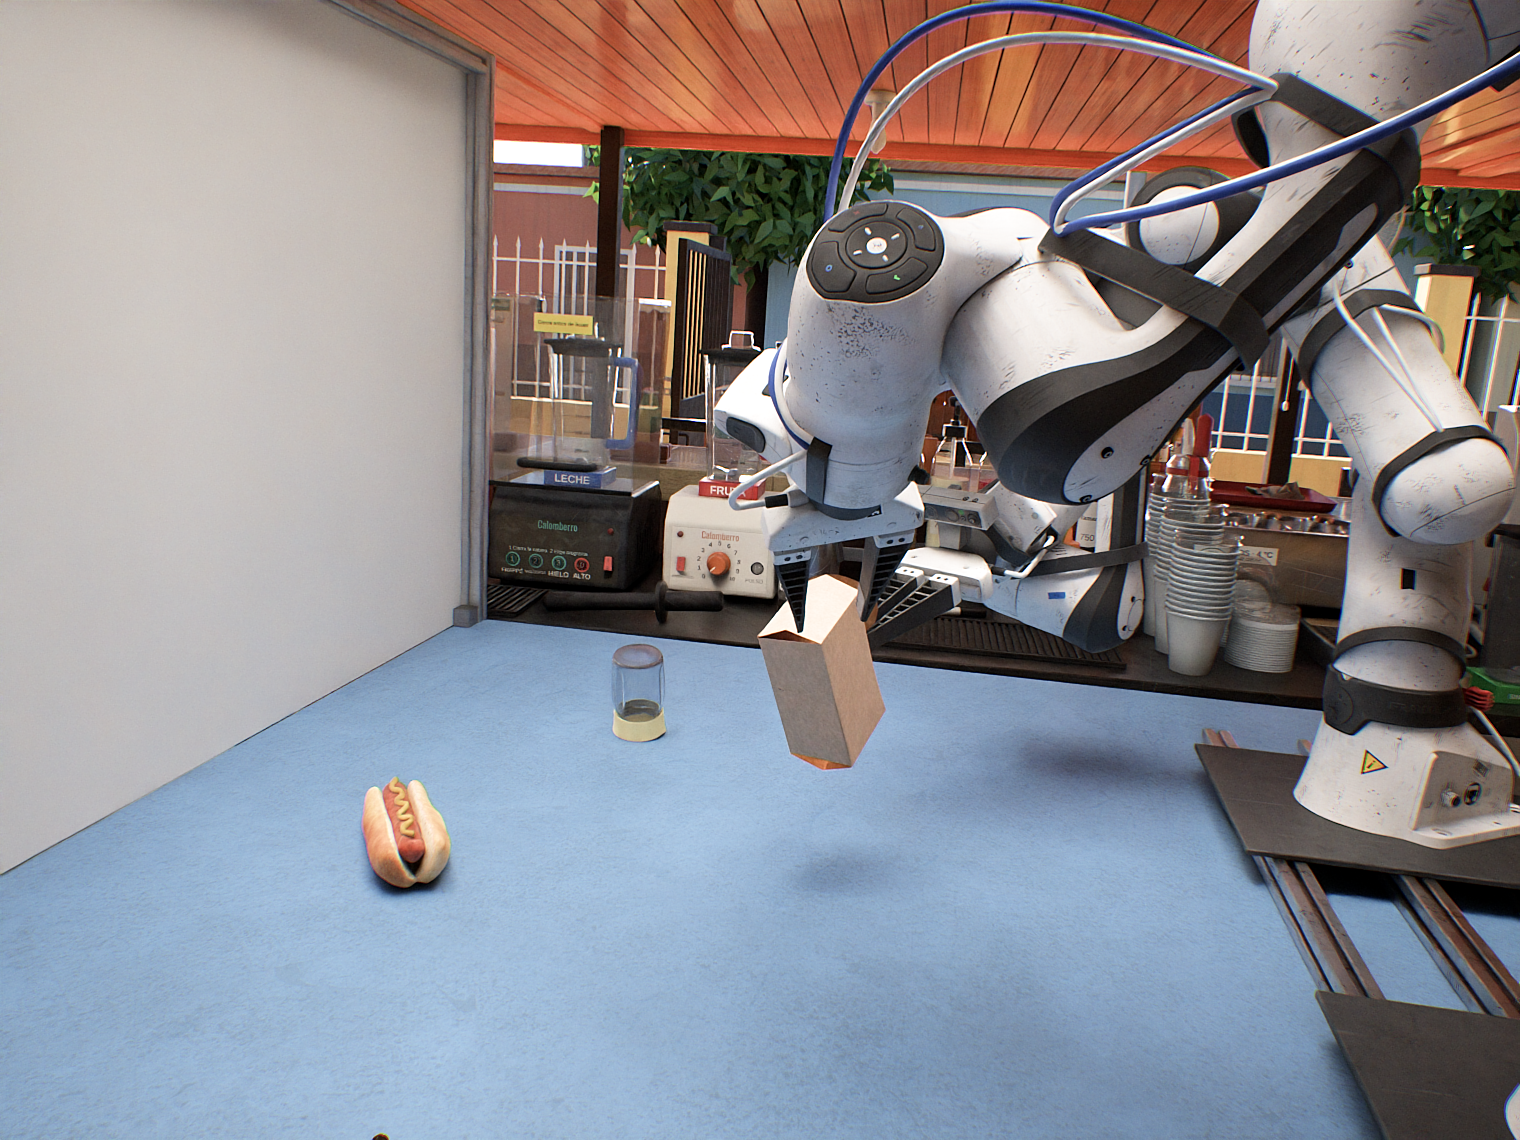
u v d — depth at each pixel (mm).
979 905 1043
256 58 1214
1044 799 1290
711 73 3597
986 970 938
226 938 914
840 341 636
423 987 866
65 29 966
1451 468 1035
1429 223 14835
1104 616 1242
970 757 1401
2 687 970
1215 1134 761
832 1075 796
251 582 1295
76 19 977
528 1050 802
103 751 1093
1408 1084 763
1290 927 1027
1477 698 1178
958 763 1380
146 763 1154
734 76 3621
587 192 16007
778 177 14855
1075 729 1524
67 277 995
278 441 1319
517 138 4952
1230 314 607
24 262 949
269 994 846
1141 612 1276
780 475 2474
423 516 1686
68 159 983
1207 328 613
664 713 1486
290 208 1298
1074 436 625
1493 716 1757
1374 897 1107
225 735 1276
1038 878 1102
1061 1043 848
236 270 1216
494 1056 793
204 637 1224
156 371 1113
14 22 917
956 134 4445
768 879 1067
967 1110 769
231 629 1268
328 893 992
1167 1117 774
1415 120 501
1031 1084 800
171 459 1146
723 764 1331
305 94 1304
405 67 1512
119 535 1086
